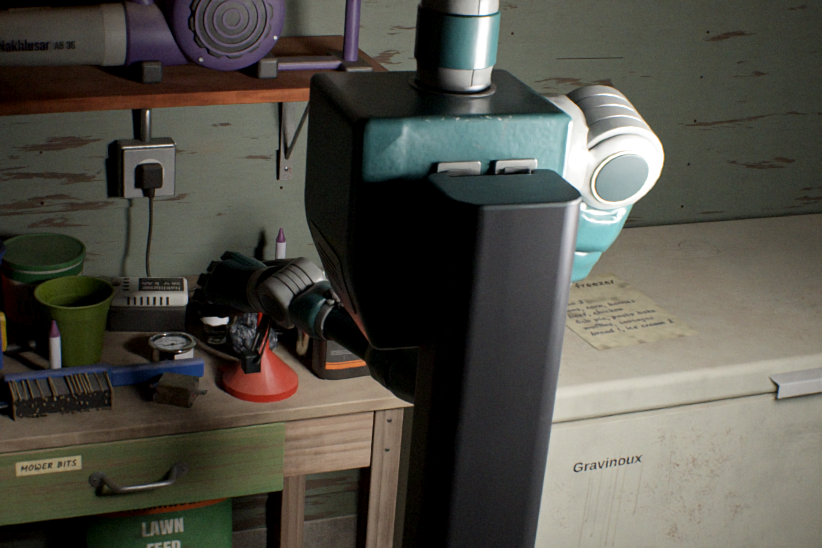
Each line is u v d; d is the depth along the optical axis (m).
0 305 2.216
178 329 2.173
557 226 1.166
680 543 2.180
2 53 1.901
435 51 1.243
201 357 2.106
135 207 2.327
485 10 1.233
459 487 1.242
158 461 1.942
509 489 1.261
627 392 2.008
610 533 2.115
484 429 1.225
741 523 2.215
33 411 1.894
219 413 1.953
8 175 2.221
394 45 2.370
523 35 2.453
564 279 1.192
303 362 2.116
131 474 1.934
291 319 1.749
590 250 1.389
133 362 2.073
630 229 2.572
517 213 1.148
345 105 1.209
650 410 2.064
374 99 1.227
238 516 2.646
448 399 1.207
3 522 1.890
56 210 2.267
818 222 2.690
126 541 2.386
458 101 1.240
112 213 2.315
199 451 1.959
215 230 2.390
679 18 2.560
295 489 2.585
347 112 1.198
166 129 2.287
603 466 2.054
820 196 2.852
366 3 2.330
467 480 1.242
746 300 2.307
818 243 2.582
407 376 1.592
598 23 2.501
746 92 2.687
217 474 1.985
